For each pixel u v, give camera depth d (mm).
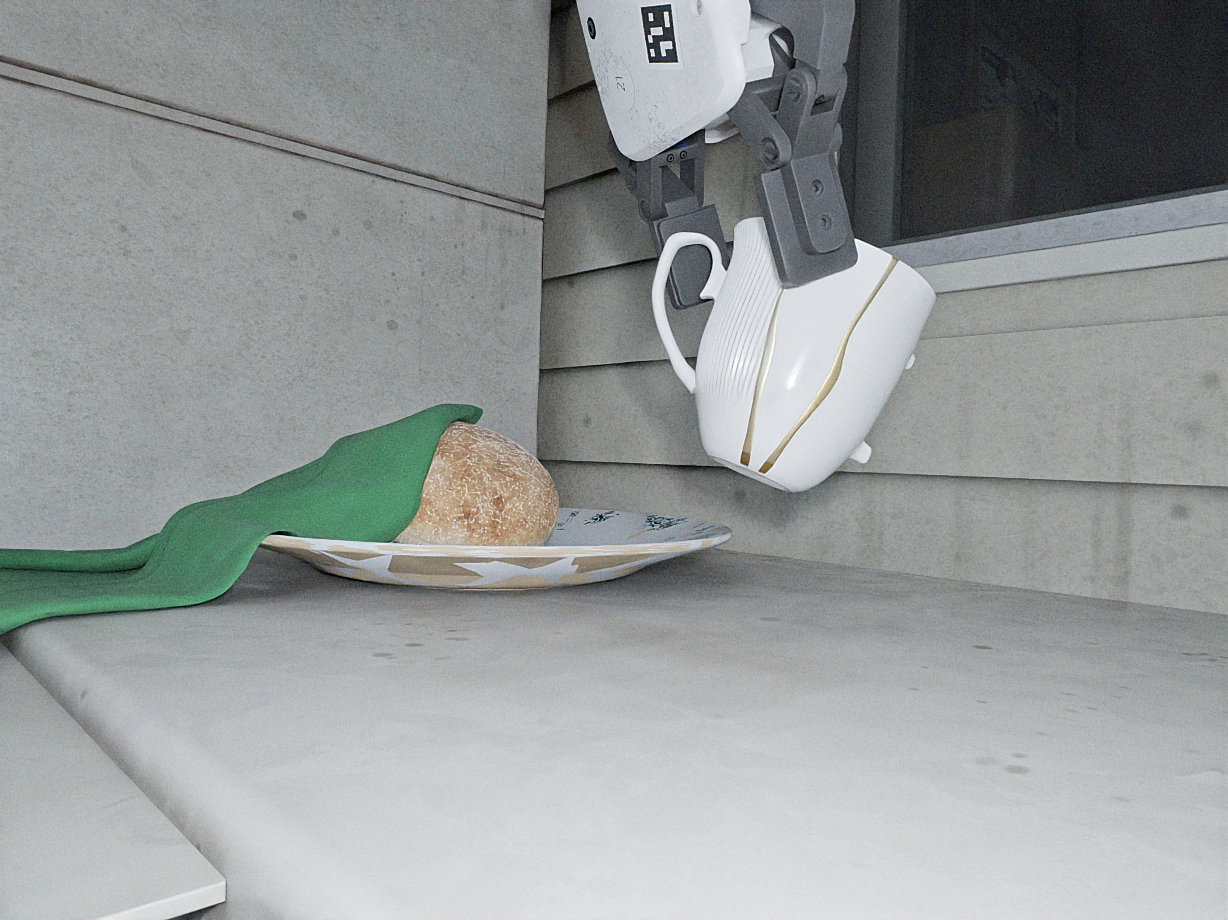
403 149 794
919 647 341
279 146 721
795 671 295
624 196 901
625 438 885
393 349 792
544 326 990
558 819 170
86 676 267
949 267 646
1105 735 235
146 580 425
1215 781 202
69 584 411
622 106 352
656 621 377
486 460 490
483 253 856
